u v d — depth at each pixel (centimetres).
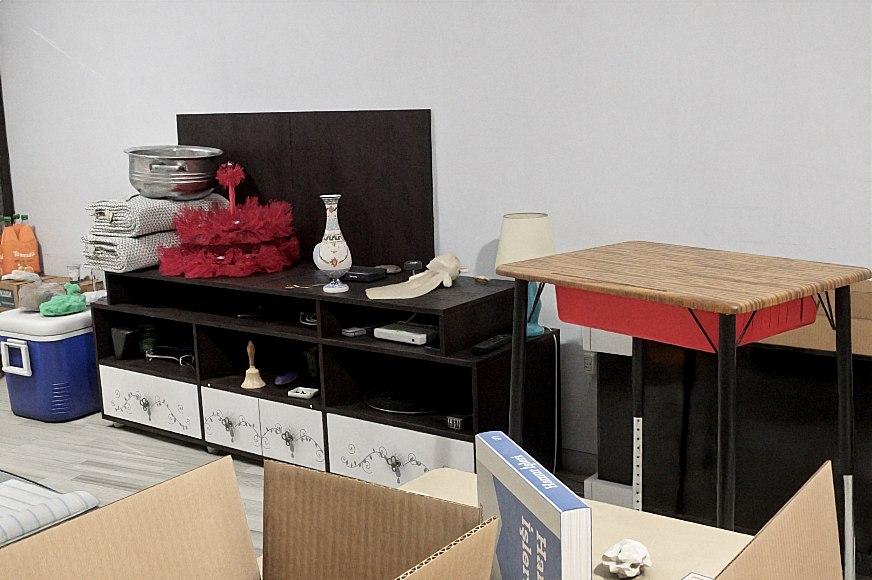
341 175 389.5
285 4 394.4
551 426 338.6
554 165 337.8
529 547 105.6
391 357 365.9
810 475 267.7
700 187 309.8
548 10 329.4
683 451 288.1
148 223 389.0
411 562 76.2
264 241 385.6
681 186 313.3
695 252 249.1
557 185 338.4
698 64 303.6
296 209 405.9
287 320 364.5
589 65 324.3
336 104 387.9
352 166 385.6
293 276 367.7
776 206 297.2
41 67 492.8
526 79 338.4
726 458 201.2
